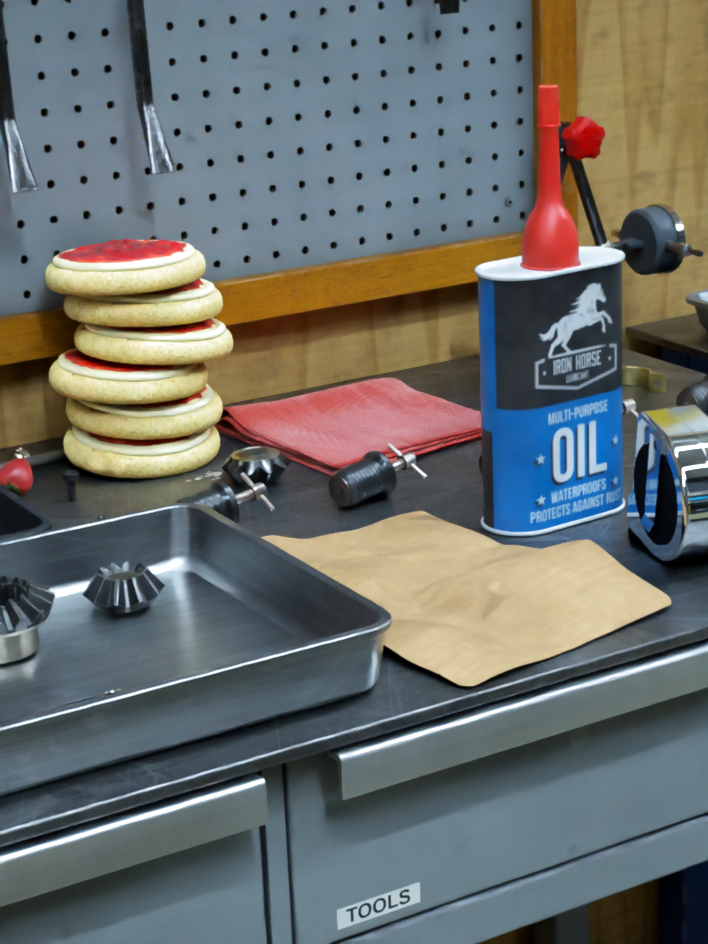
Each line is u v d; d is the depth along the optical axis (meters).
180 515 1.226
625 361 1.651
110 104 1.472
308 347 1.608
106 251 1.398
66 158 1.442
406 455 1.358
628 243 1.624
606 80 1.692
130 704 0.967
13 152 1.343
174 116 1.476
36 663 1.097
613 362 1.267
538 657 1.077
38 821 0.929
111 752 0.972
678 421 1.197
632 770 1.153
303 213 1.576
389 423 1.491
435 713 1.031
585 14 1.665
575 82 1.635
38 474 1.429
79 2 1.418
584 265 1.234
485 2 1.587
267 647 1.104
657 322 1.770
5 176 1.422
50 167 1.437
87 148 1.448
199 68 1.477
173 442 1.417
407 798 1.074
